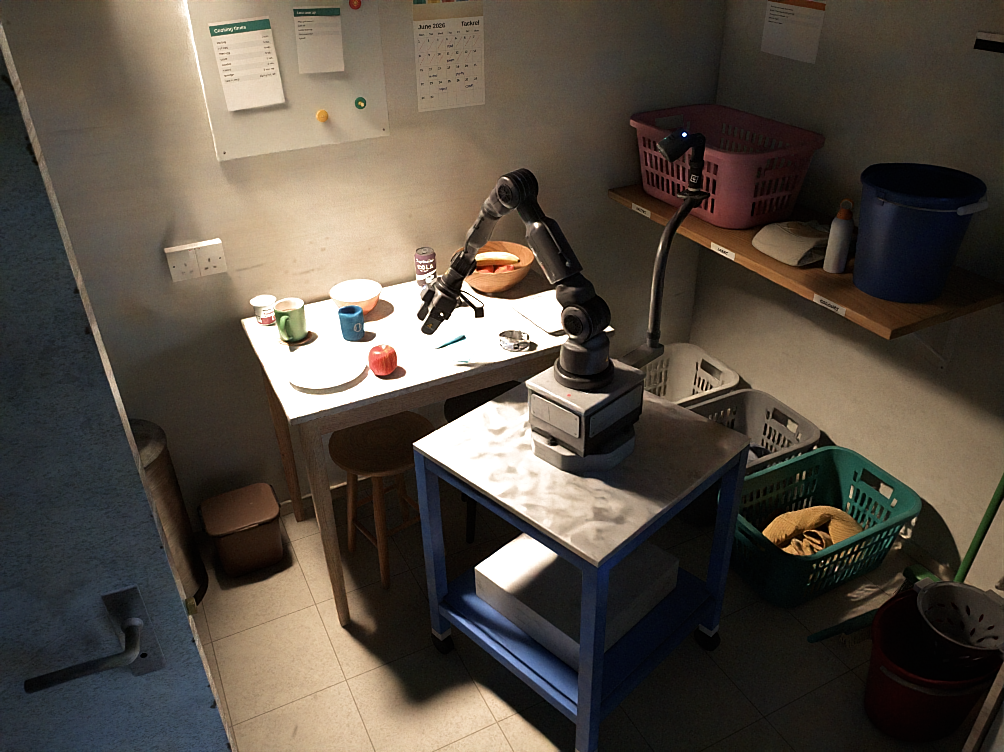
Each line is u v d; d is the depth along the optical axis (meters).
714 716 1.989
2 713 0.973
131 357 2.215
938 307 1.866
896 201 1.772
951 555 2.317
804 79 2.358
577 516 1.595
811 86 2.342
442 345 2.109
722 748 1.914
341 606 2.231
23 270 0.742
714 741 1.930
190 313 2.234
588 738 1.766
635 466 1.728
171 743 1.102
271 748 1.945
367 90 2.162
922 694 1.791
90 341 0.797
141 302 2.158
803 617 2.251
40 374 0.794
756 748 1.911
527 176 1.614
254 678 2.123
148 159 2.003
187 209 2.101
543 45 2.343
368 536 2.382
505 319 2.241
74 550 0.902
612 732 1.959
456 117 2.324
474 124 2.359
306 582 2.419
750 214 2.289
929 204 1.739
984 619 1.930
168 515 2.170
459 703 2.042
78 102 1.877
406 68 2.192
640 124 2.461
